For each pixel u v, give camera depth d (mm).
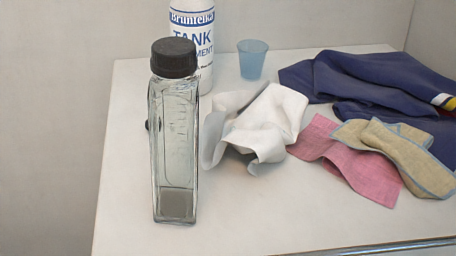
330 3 741
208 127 454
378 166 455
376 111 556
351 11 752
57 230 896
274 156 445
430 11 721
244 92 526
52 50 719
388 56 628
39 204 860
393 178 450
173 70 326
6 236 887
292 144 506
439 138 474
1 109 757
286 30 754
